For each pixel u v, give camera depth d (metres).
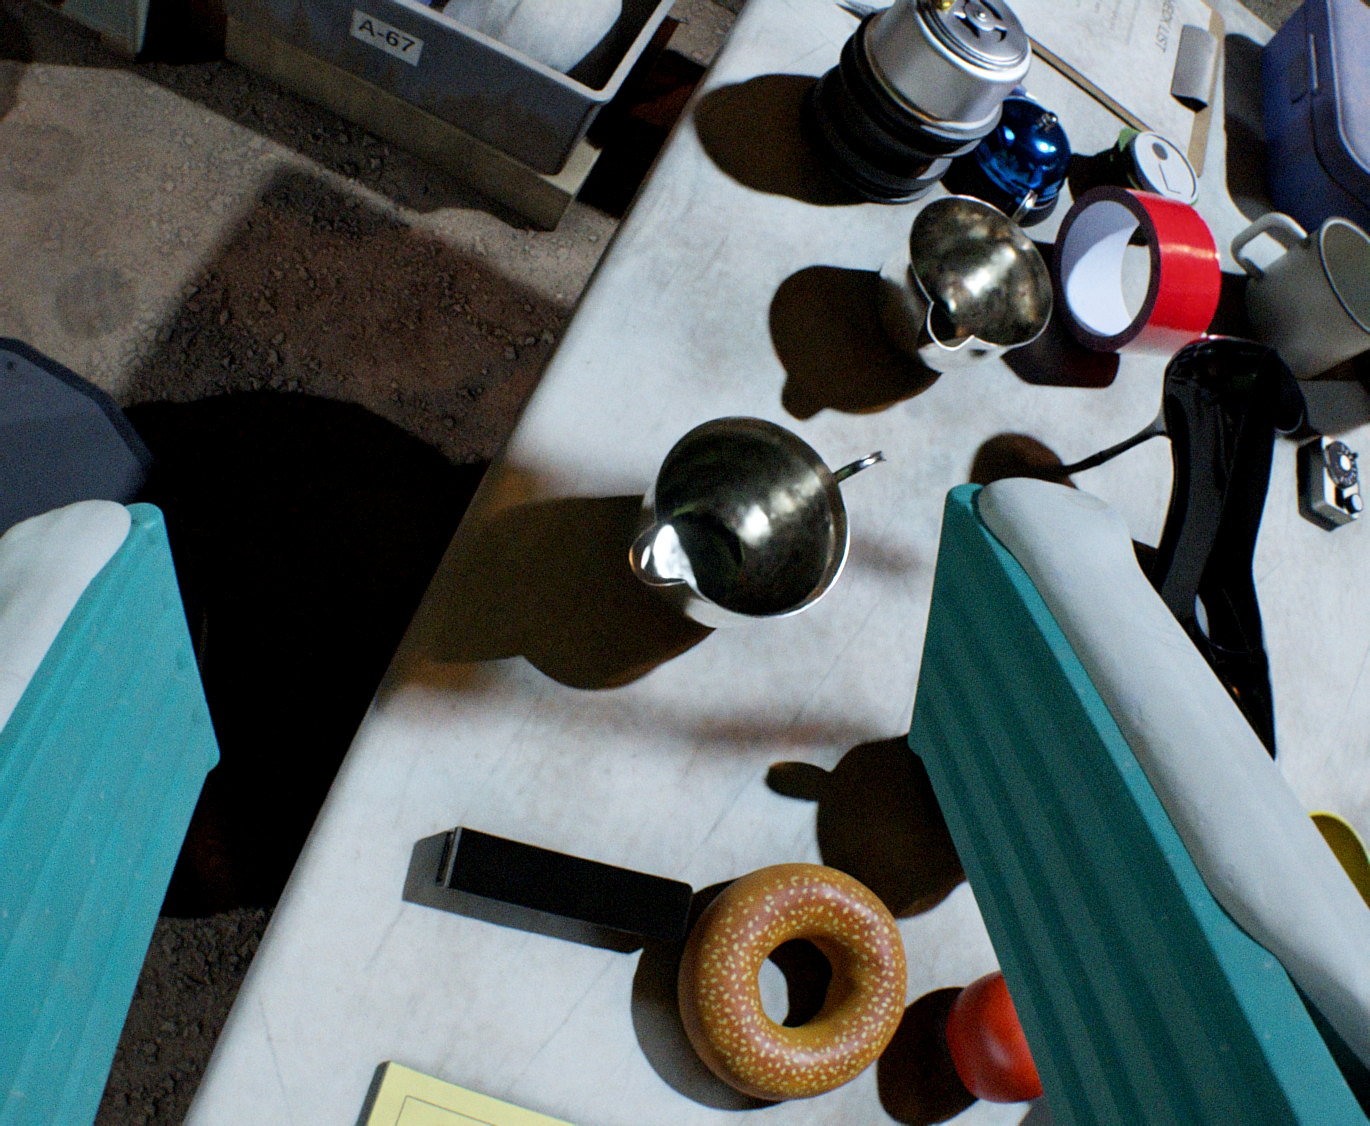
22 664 0.065
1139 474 0.650
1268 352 0.510
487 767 0.480
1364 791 0.654
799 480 0.508
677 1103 0.464
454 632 0.491
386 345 1.313
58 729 0.064
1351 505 0.686
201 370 1.231
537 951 0.464
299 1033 0.422
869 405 0.595
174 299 1.241
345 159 1.361
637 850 0.491
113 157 1.258
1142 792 0.059
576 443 0.534
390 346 1.314
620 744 0.502
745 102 0.627
